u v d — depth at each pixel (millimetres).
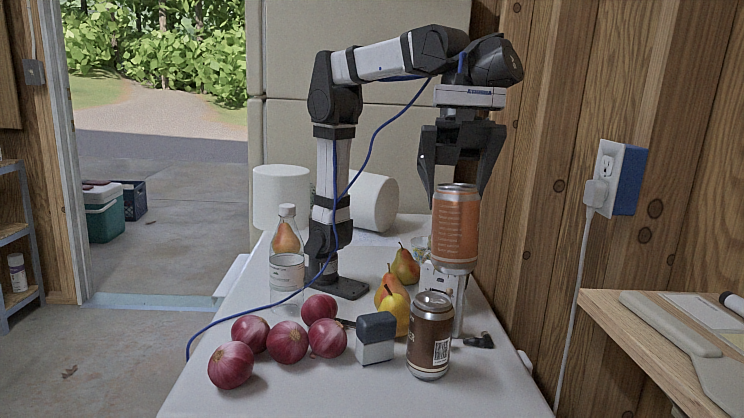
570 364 1088
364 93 1511
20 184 2353
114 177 5459
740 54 644
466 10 1452
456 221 625
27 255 2564
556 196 1143
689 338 416
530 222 1159
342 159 898
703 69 672
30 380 1940
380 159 1573
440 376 697
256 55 1468
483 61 656
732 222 646
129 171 5805
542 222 1160
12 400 1821
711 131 690
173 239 3607
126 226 3838
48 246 2554
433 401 656
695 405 357
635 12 891
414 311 679
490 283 1649
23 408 1783
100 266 3060
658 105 684
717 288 667
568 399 1091
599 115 1005
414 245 1074
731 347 432
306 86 1499
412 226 1431
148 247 3422
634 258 751
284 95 1505
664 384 392
